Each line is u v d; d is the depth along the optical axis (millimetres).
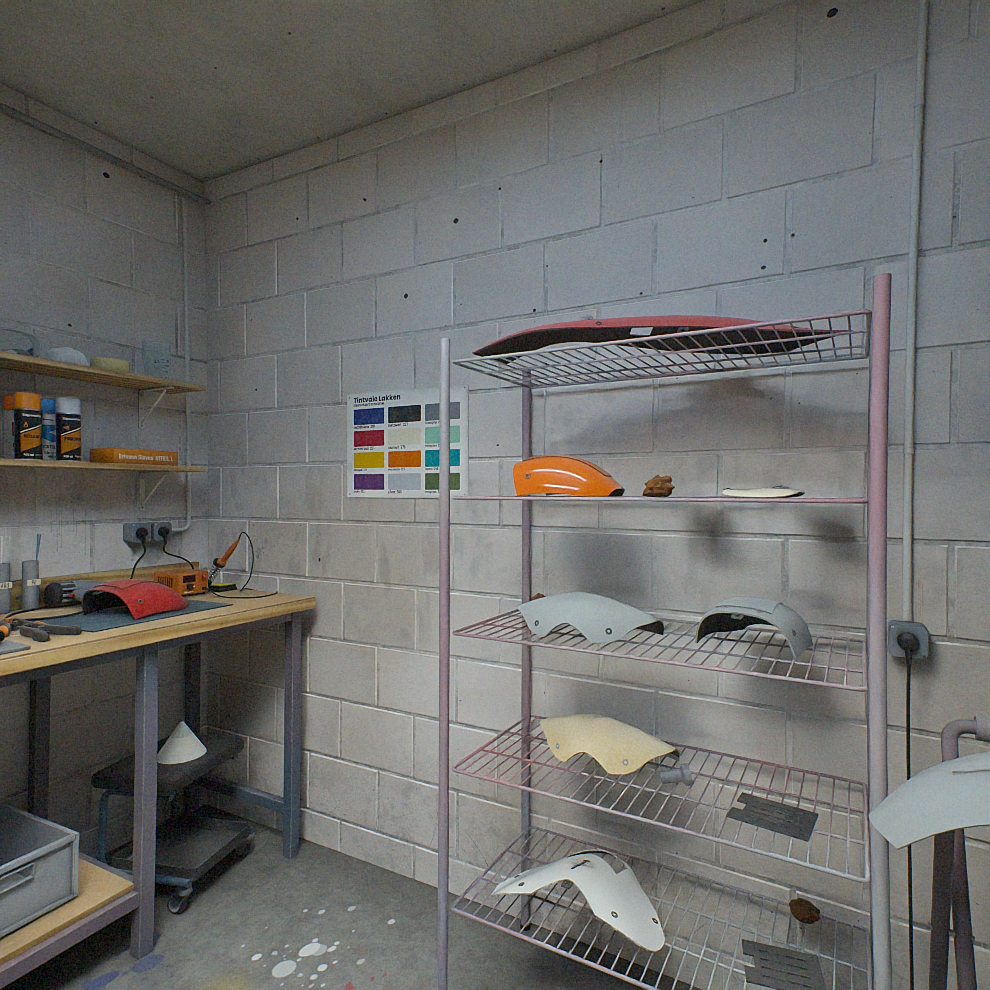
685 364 1508
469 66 1881
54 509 2132
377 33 1755
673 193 1686
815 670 1533
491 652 1967
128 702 2350
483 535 1977
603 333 1542
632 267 1740
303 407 2355
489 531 1967
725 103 1623
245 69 1910
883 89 1462
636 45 1732
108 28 1765
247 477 2497
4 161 2021
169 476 2473
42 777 2063
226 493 2557
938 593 1416
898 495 1449
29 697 2080
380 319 2168
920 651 1389
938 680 1418
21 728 2064
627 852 1763
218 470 2580
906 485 1425
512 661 1932
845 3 1498
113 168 2298
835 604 1511
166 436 2461
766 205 1577
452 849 2044
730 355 1618
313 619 2333
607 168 1773
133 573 2294
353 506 2235
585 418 1809
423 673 2094
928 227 1421
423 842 2099
